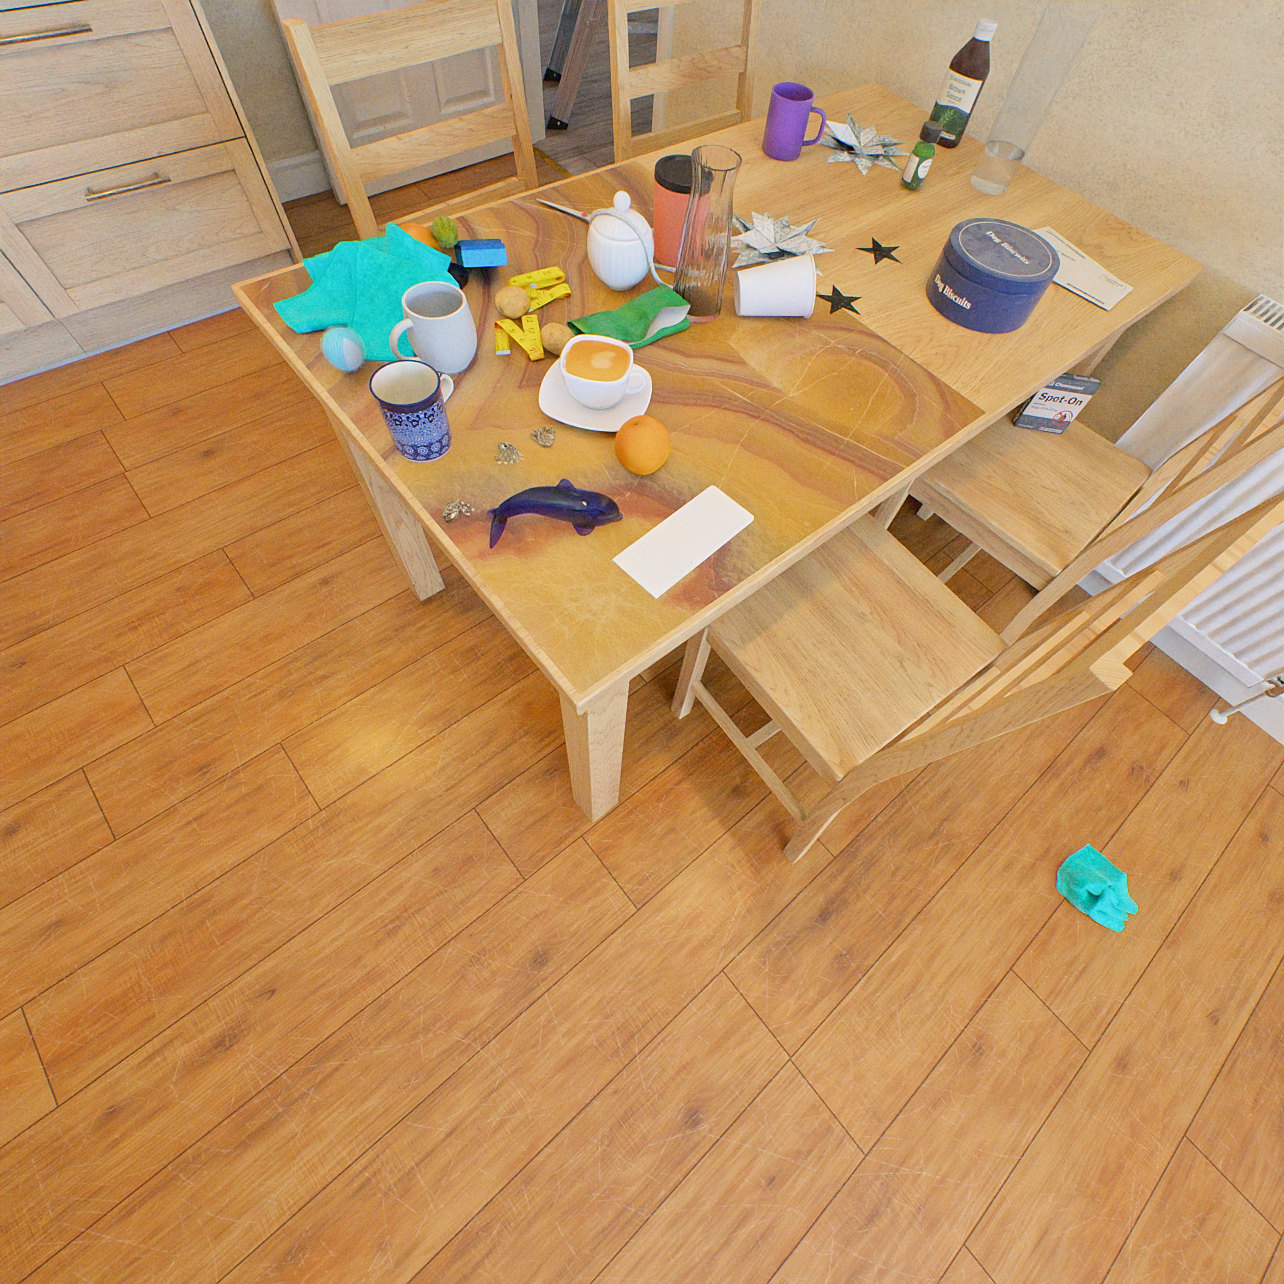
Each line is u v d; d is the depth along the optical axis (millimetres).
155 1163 1016
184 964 1150
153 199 1659
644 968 1214
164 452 1705
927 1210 1076
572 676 665
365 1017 1136
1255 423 999
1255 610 1371
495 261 923
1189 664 1653
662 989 1199
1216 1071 1218
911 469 860
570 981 1192
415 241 890
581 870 1289
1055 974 1275
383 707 1417
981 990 1249
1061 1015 1240
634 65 3114
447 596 1570
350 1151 1045
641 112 2885
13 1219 971
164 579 1522
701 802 1379
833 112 1363
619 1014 1173
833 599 1115
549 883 1272
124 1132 1031
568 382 802
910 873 1346
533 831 1317
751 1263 1023
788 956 1247
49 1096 1044
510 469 794
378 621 1519
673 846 1328
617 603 713
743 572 750
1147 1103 1181
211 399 1812
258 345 1935
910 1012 1219
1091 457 1356
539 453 811
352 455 1139
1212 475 932
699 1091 1128
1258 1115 1188
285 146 2206
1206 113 1117
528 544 741
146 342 1898
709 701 1291
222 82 1583
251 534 1605
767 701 1059
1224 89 1086
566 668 668
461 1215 1019
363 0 1970
